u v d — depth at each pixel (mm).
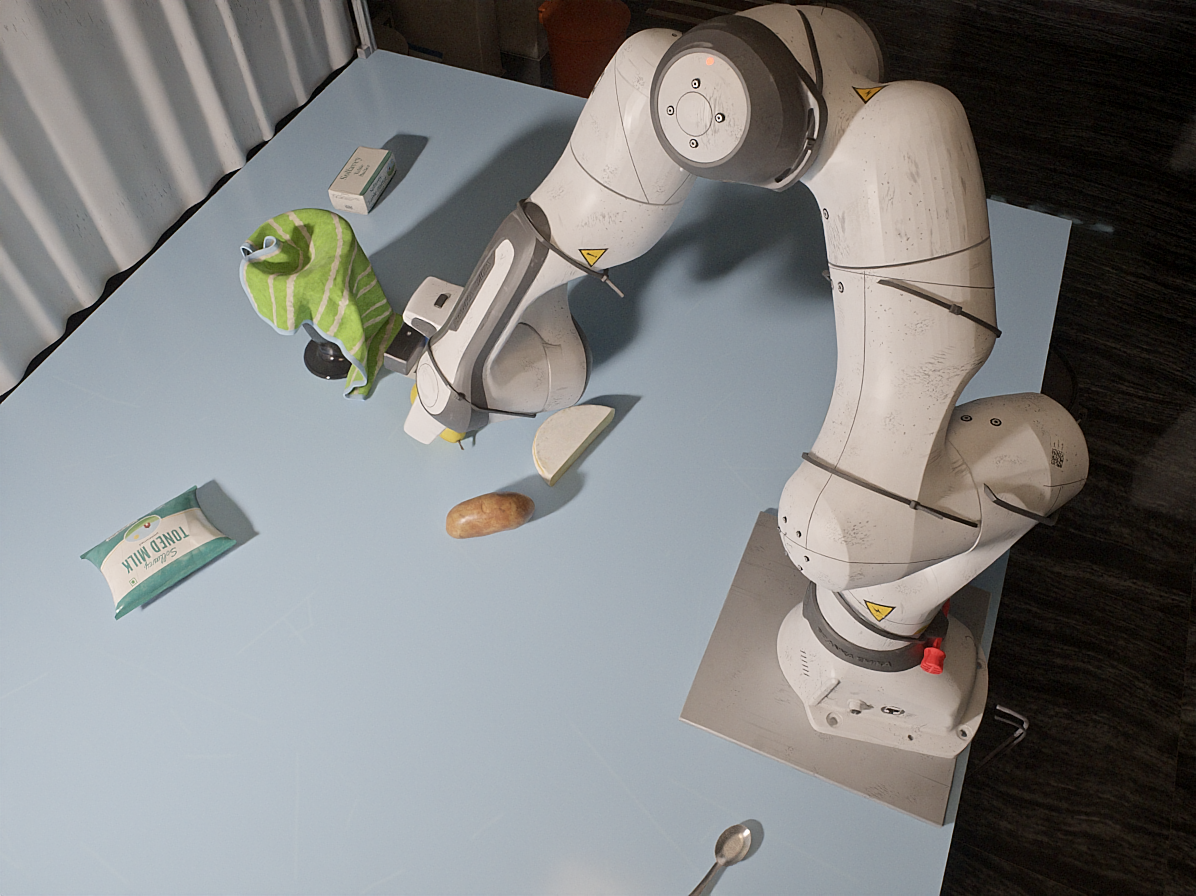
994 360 1214
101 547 1035
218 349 1252
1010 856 1504
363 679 969
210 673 975
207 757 922
